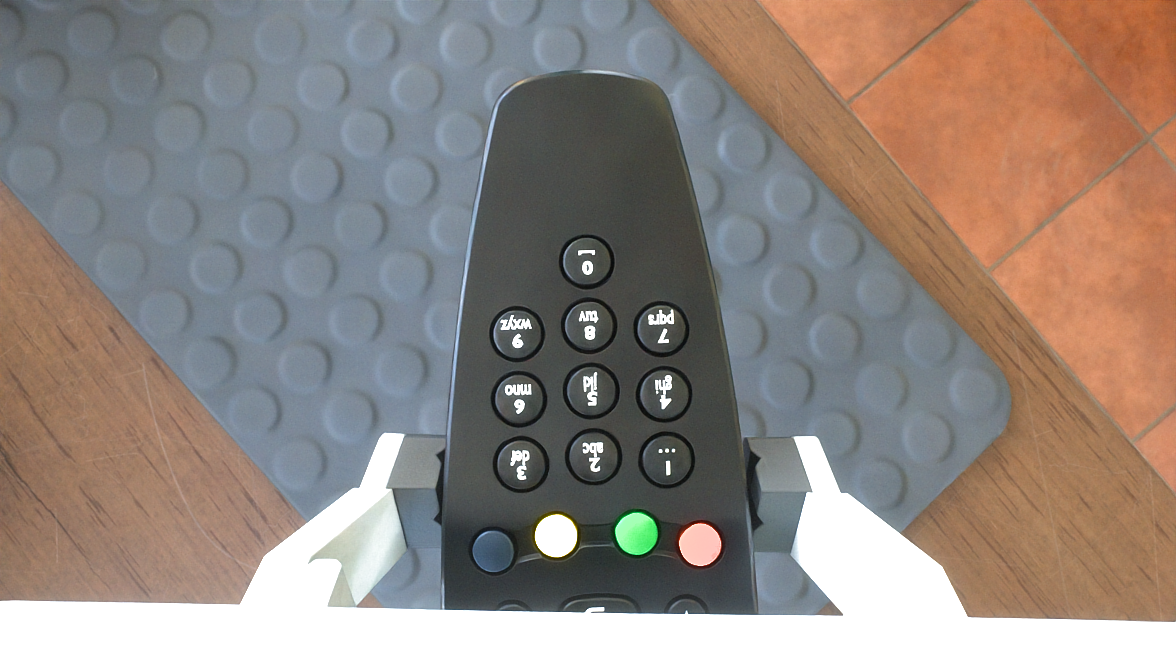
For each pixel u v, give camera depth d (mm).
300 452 208
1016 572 211
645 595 122
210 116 214
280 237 212
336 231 212
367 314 211
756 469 126
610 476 130
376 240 212
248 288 211
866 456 209
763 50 220
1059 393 214
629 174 127
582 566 122
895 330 211
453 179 213
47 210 212
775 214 213
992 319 215
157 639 89
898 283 212
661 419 129
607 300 124
